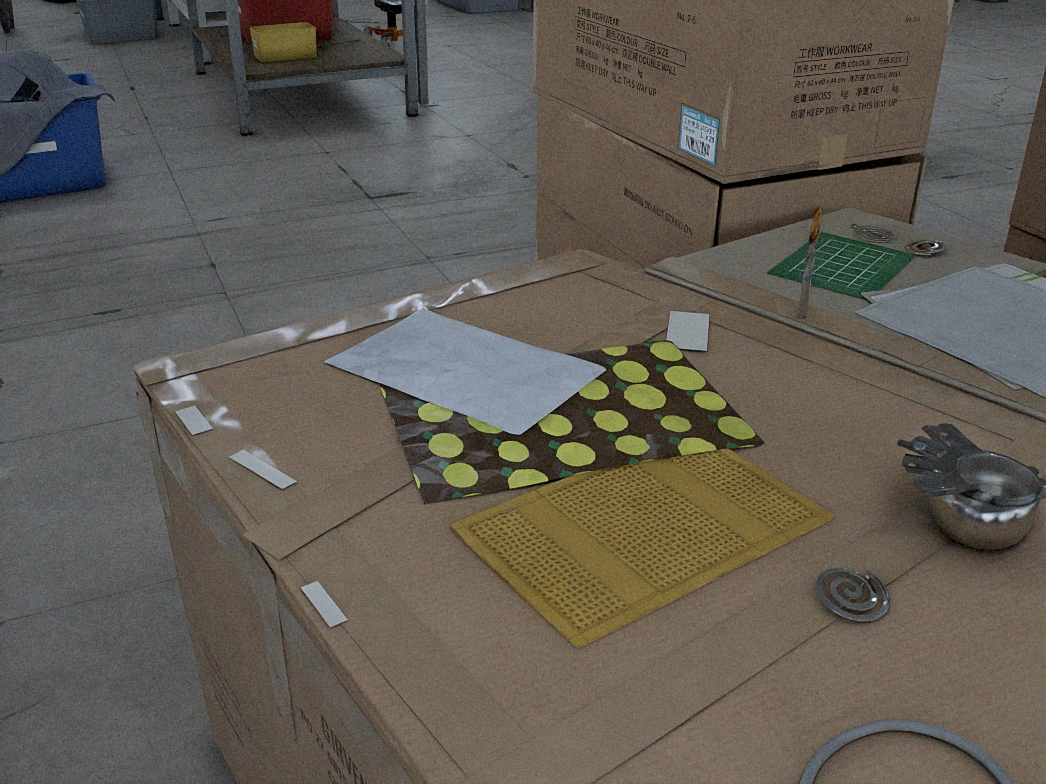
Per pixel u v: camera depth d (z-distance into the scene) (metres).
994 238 2.989
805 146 1.474
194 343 2.355
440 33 5.725
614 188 1.704
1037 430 0.957
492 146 3.759
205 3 5.175
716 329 1.143
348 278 2.687
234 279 2.679
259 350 1.089
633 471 0.890
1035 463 0.907
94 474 1.885
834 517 0.838
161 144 3.782
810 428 0.960
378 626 0.722
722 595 0.754
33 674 1.441
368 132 3.919
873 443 0.938
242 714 1.088
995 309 1.174
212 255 2.824
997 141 3.914
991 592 0.756
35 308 2.519
